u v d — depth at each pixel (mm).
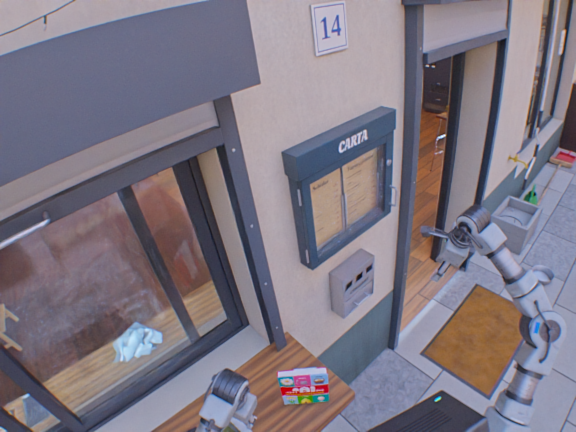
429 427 533
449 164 2437
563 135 4277
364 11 1063
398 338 2319
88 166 674
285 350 1382
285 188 1137
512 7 1818
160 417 1196
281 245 1231
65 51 477
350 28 1053
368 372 2249
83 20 597
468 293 2649
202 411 678
